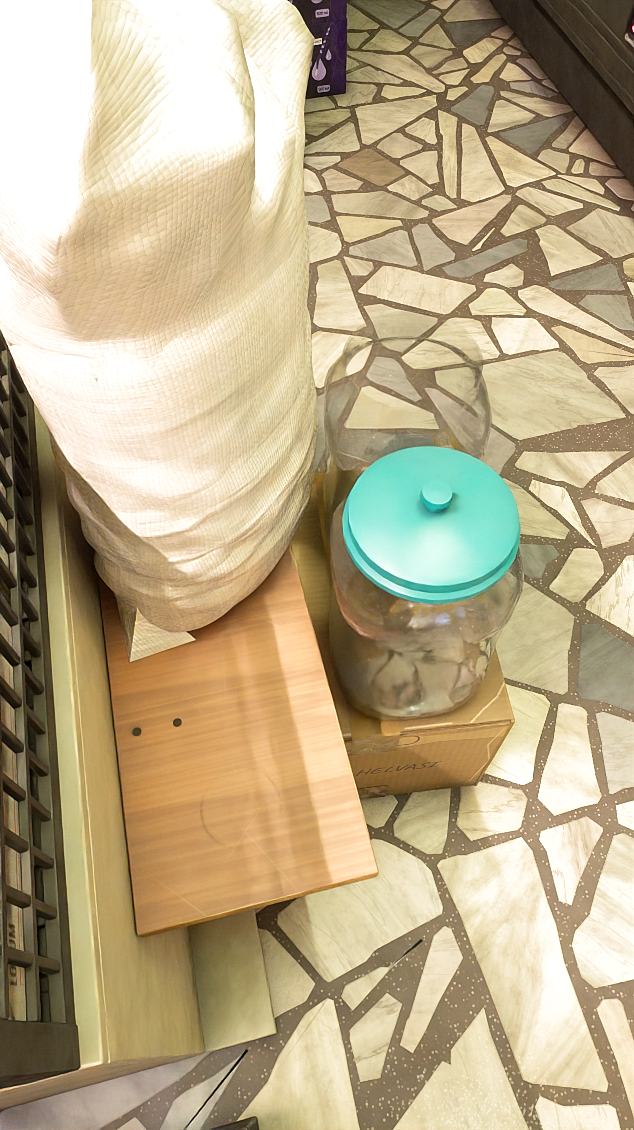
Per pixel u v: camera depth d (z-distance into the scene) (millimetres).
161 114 320
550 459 1232
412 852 922
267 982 844
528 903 891
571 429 1265
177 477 524
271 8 468
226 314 451
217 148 338
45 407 486
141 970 579
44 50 274
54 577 597
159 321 418
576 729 998
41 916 430
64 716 538
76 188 292
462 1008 837
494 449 1244
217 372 471
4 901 365
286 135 429
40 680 522
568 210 1569
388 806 950
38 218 304
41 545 595
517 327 1391
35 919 403
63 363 438
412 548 565
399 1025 830
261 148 425
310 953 866
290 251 484
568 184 1614
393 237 1530
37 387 470
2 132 300
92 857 505
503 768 973
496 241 1521
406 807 949
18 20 273
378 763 837
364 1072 807
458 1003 840
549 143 1695
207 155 336
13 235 335
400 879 906
